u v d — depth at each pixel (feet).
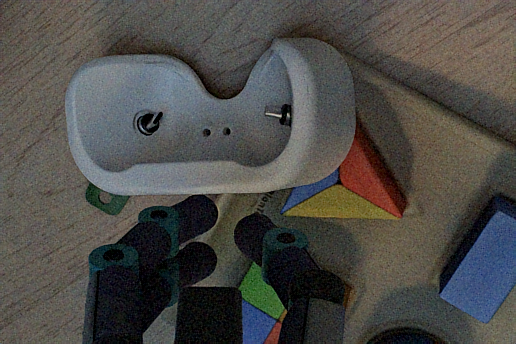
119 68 1.269
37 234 1.491
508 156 1.259
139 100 1.312
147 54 1.303
